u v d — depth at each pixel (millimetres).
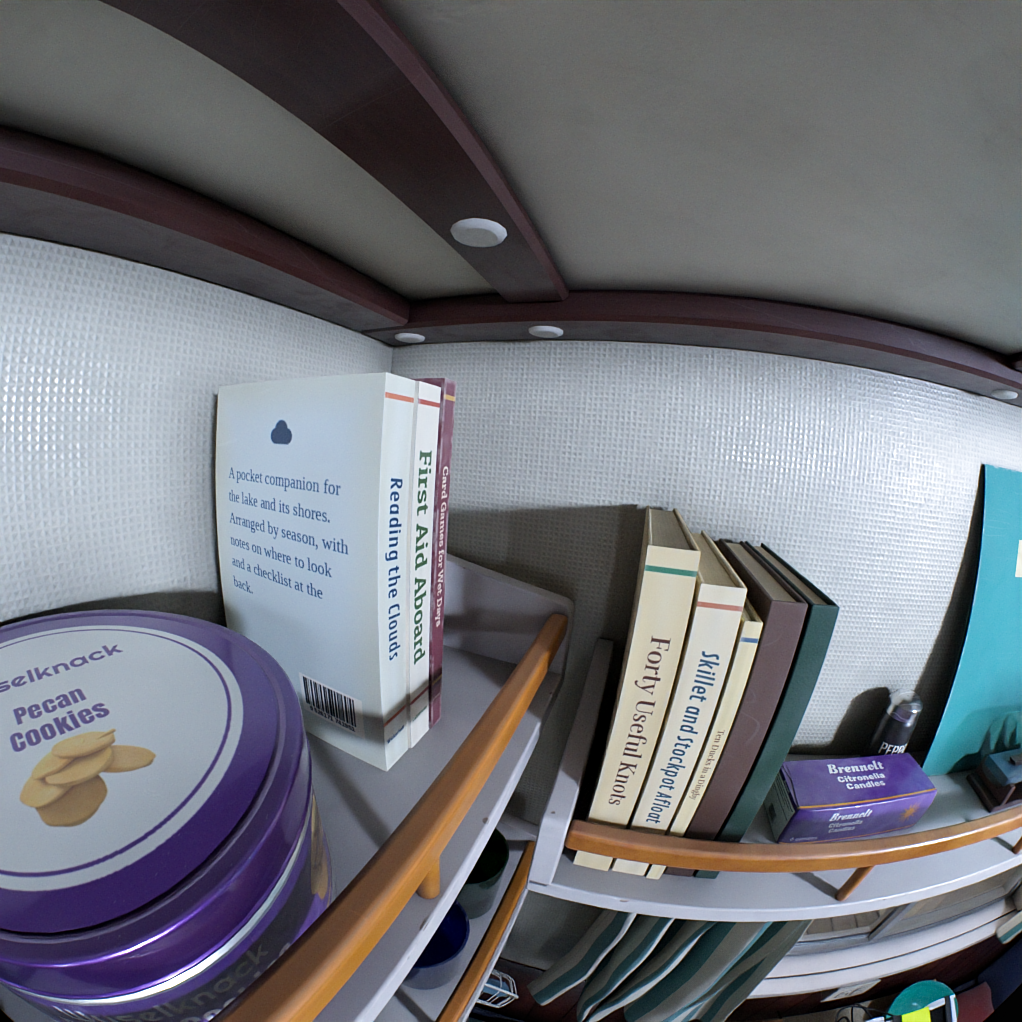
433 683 213
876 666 252
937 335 173
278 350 264
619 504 333
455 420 380
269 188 142
